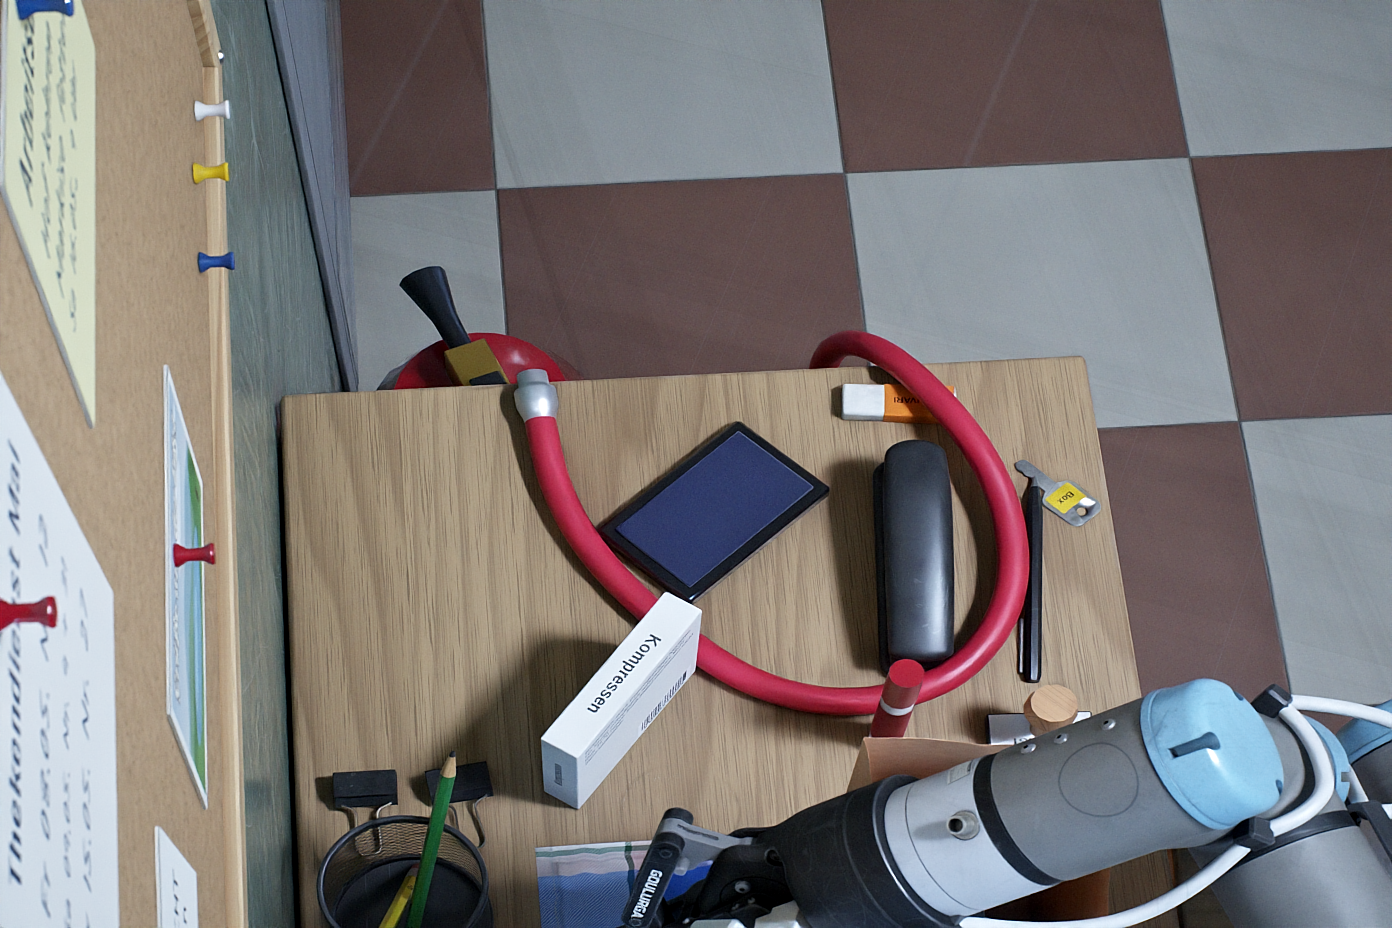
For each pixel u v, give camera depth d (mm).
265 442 1695
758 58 2875
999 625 1702
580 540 1727
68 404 845
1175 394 2731
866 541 1749
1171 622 2635
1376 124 2858
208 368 1259
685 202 2806
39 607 685
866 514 1756
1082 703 1709
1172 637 2629
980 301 2768
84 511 861
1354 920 1207
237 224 1613
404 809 1674
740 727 1699
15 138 773
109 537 911
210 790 1146
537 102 2850
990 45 2887
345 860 1661
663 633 1605
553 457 1747
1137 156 2837
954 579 1740
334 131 2588
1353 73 2882
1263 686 2612
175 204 1174
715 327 2751
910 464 1707
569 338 2743
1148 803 1161
